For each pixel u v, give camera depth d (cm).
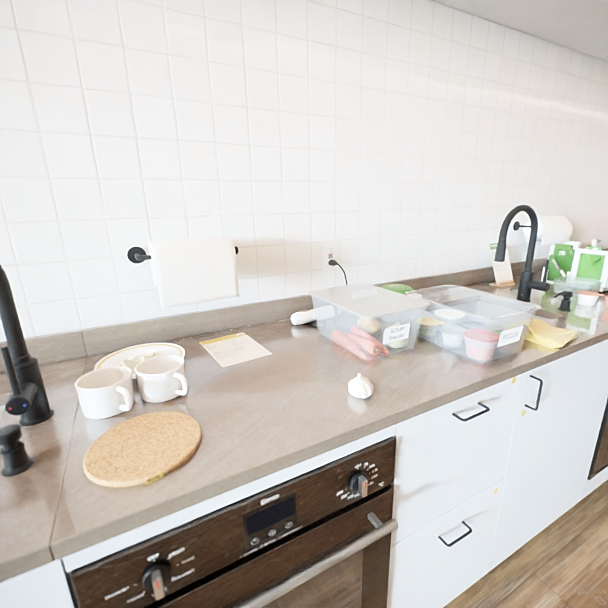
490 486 103.2
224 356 97.9
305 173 120.5
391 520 74.4
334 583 87.1
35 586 47.1
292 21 106.6
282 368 90.3
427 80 135.6
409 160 140.6
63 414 72.0
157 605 56.6
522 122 167.6
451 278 166.9
